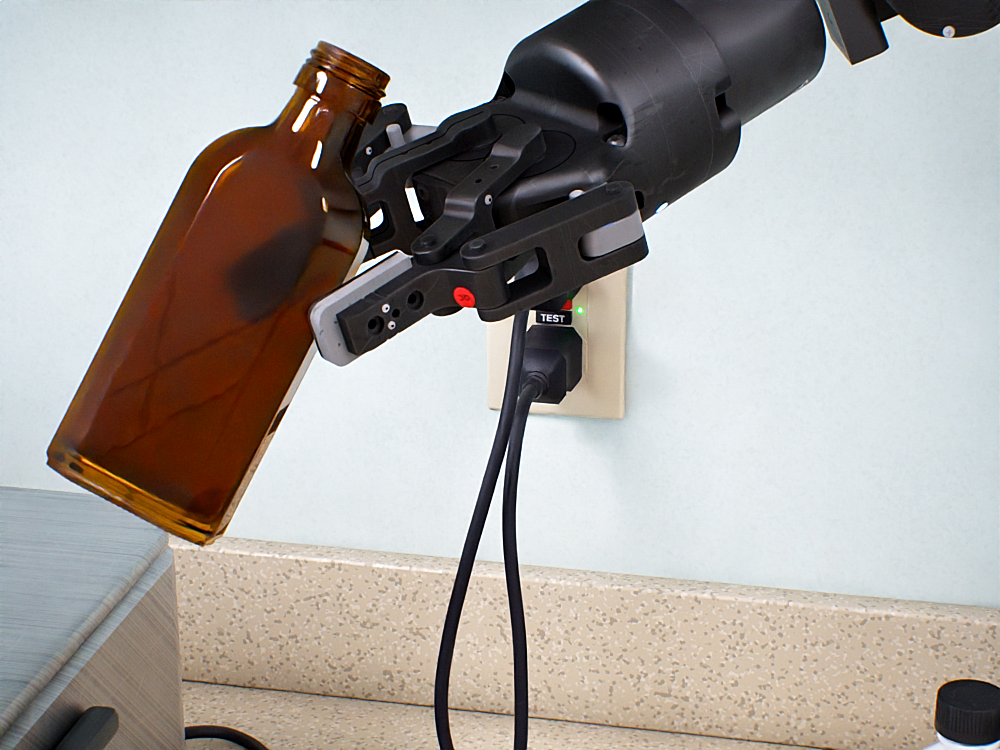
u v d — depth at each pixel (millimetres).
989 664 1150
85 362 1231
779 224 1121
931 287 1115
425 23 1127
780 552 1179
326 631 1228
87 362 1231
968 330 1118
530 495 1199
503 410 1069
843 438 1150
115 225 1200
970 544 1154
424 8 1124
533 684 1211
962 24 811
